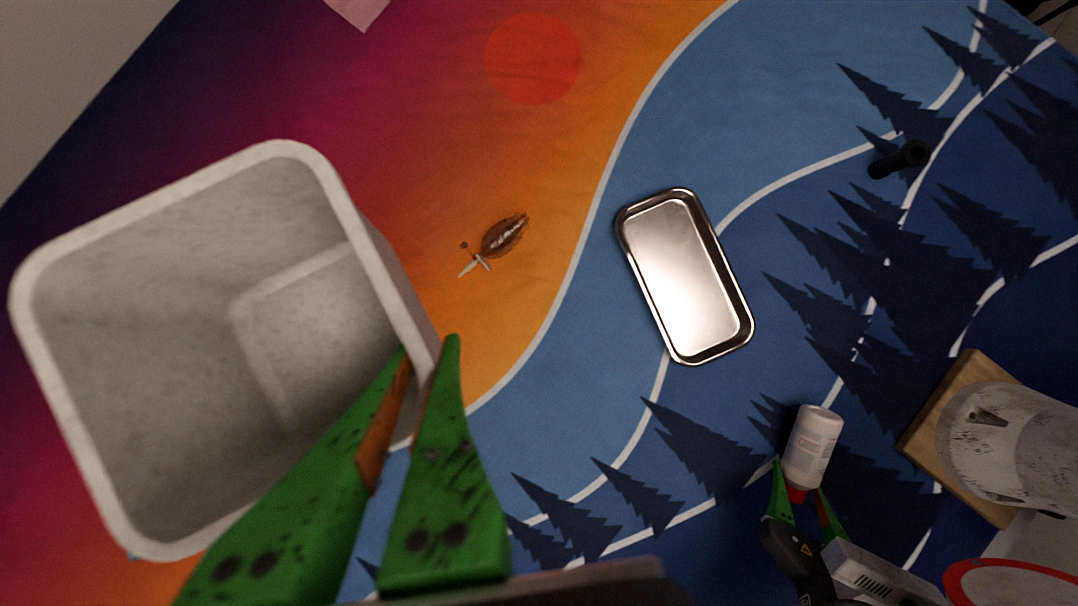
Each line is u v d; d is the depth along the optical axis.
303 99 0.523
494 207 0.517
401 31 0.528
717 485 0.502
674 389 0.507
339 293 0.210
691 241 0.515
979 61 0.529
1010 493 0.433
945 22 0.531
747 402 0.507
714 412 0.506
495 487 0.501
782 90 0.526
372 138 0.521
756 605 0.495
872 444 0.505
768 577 0.497
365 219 0.171
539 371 0.508
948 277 0.515
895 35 0.530
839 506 0.501
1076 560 0.801
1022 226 0.519
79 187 0.516
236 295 0.203
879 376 0.509
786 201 0.519
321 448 0.097
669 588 0.059
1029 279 0.516
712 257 0.512
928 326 0.512
